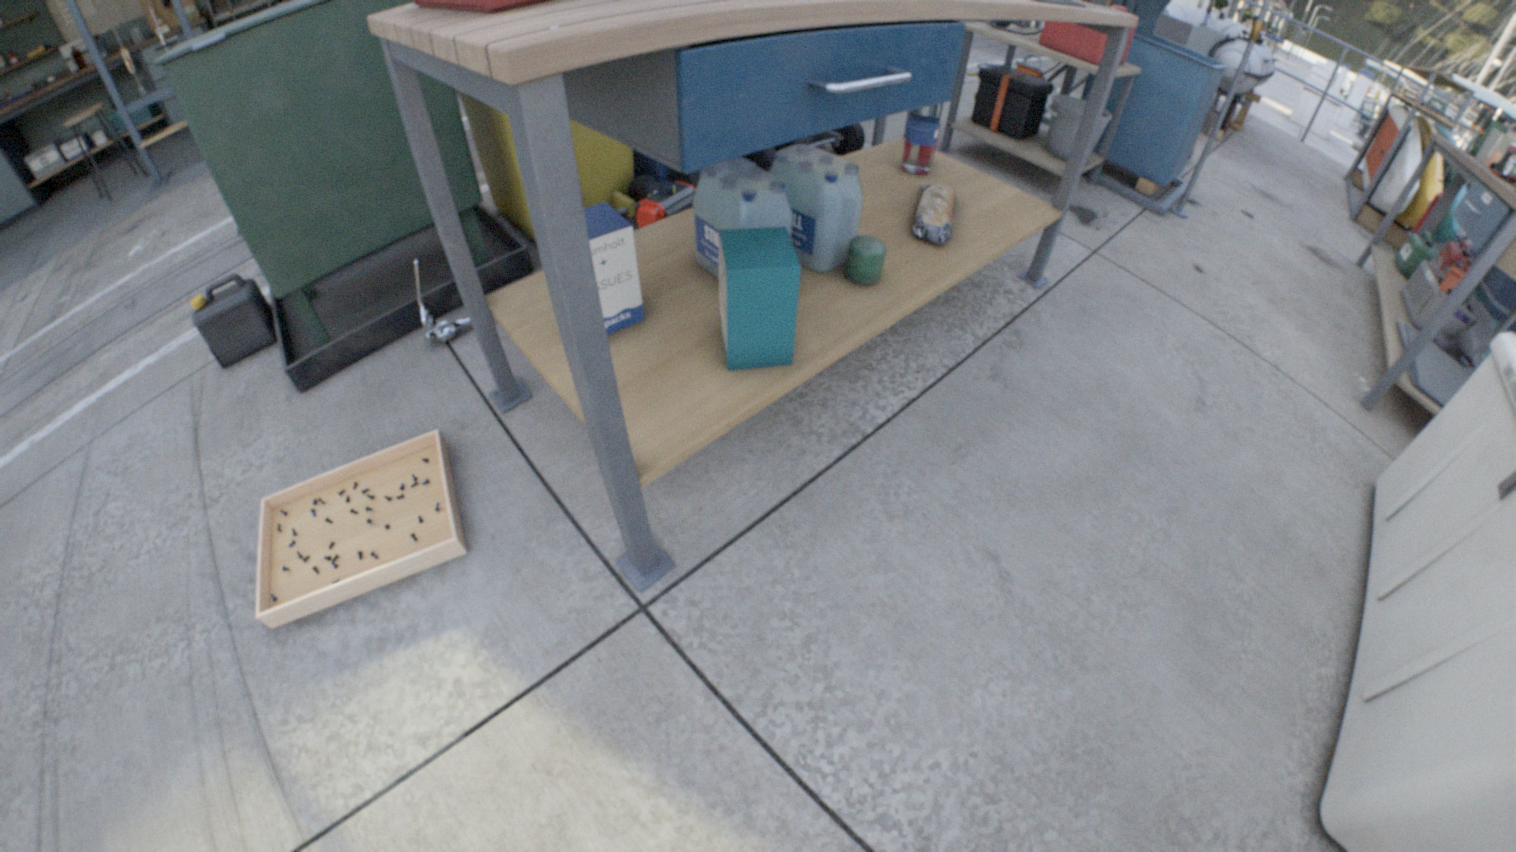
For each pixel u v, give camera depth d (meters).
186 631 0.795
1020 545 1.050
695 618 0.937
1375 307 1.915
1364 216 2.676
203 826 0.579
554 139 0.416
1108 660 0.892
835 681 0.874
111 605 0.789
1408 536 0.855
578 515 1.057
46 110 2.500
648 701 0.838
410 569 0.934
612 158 1.606
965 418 1.264
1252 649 0.887
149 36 2.785
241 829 0.596
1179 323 1.593
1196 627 0.926
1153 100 1.956
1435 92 2.887
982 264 1.243
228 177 0.870
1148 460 1.205
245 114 0.825
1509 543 0.525
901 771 0.779
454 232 0.907
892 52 0.602
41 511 0.899
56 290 1.653
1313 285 1.939
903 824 0.726
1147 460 1.204
